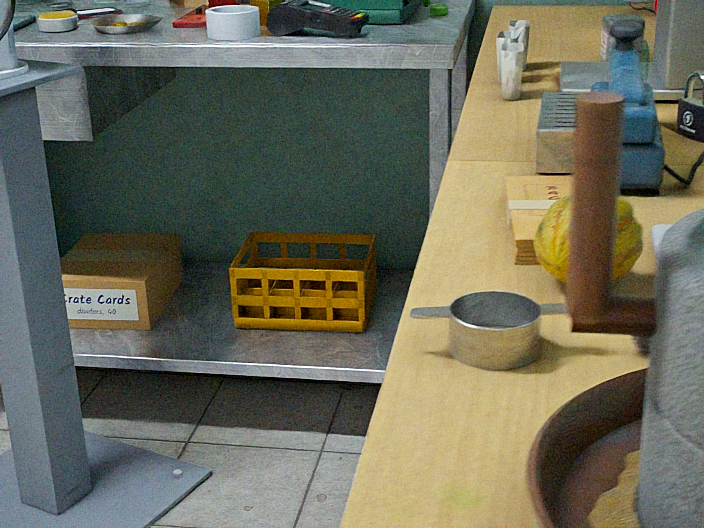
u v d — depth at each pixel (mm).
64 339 2070
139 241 2653
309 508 2159
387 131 2655
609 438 745
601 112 560
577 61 1923
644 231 1152
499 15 2370
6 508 2168
